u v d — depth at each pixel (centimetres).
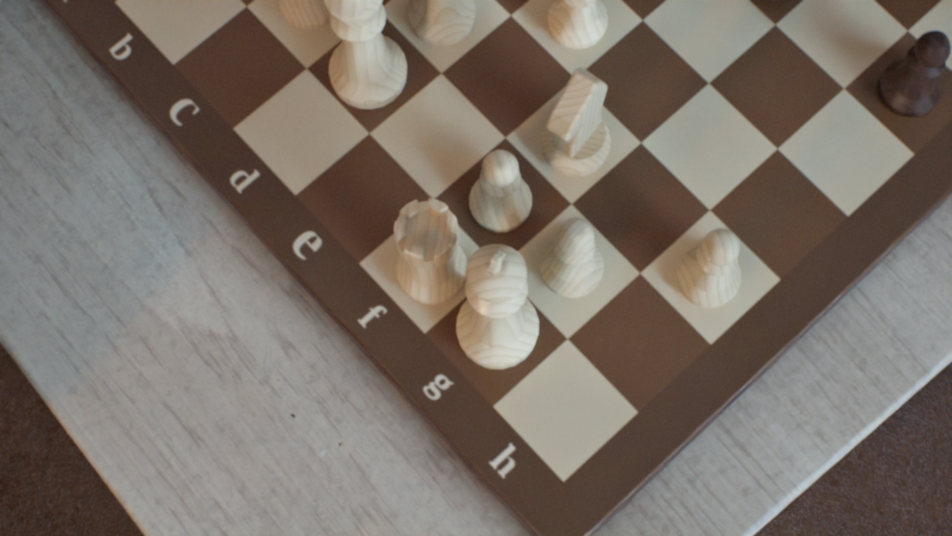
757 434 58.7
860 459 134.6
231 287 60.5
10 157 62.2
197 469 58.3
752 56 62.1
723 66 62.0
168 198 61.7
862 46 62.3
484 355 57.4
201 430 58.8
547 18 62.2
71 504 133.5
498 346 57.0
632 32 62.4
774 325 58.7
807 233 59.8
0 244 61.1
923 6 62.8
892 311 60.2
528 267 59.4
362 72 59.6
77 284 60.6
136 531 132.8
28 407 136.1
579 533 56.3
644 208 60.1
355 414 59.0
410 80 61.8
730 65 62.0
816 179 60.5
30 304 60.3
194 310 60.2
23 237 61.2
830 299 59.0
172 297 60.4
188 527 57.7
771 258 59.5
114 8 62.8
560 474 57.0
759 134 61.1
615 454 57.2
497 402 57.8
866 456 134.7
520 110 61.4
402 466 58.4
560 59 62.1
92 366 59.6
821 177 60.5
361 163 60.7
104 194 61.7
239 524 57.7
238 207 60.2
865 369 59.5
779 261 59.5
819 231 59.8
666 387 58.0
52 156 62.2
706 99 61.5
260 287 60.5
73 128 62.6
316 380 59.4
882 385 59.3
